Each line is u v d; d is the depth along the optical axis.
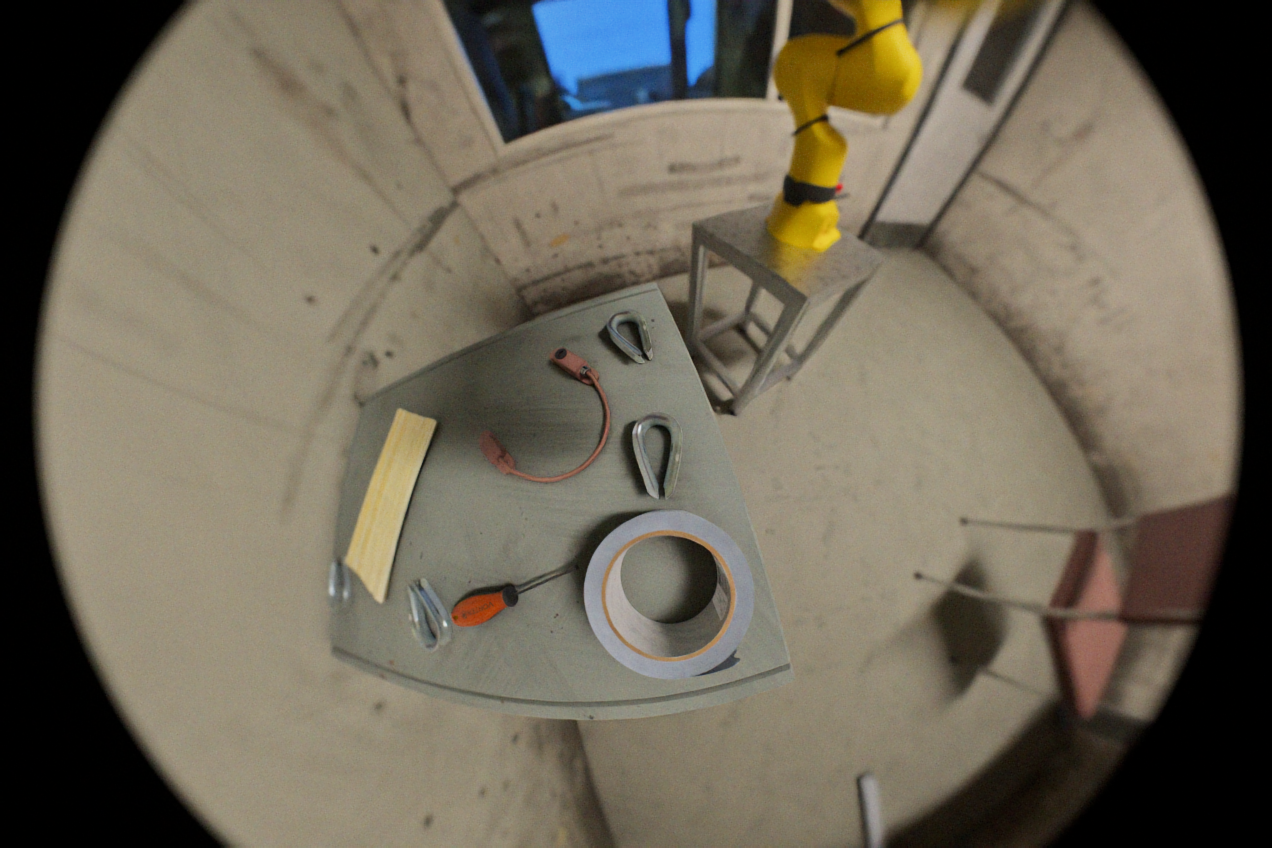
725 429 0.914
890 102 0.137
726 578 0.121
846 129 0.608
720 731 0.431
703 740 0.423
